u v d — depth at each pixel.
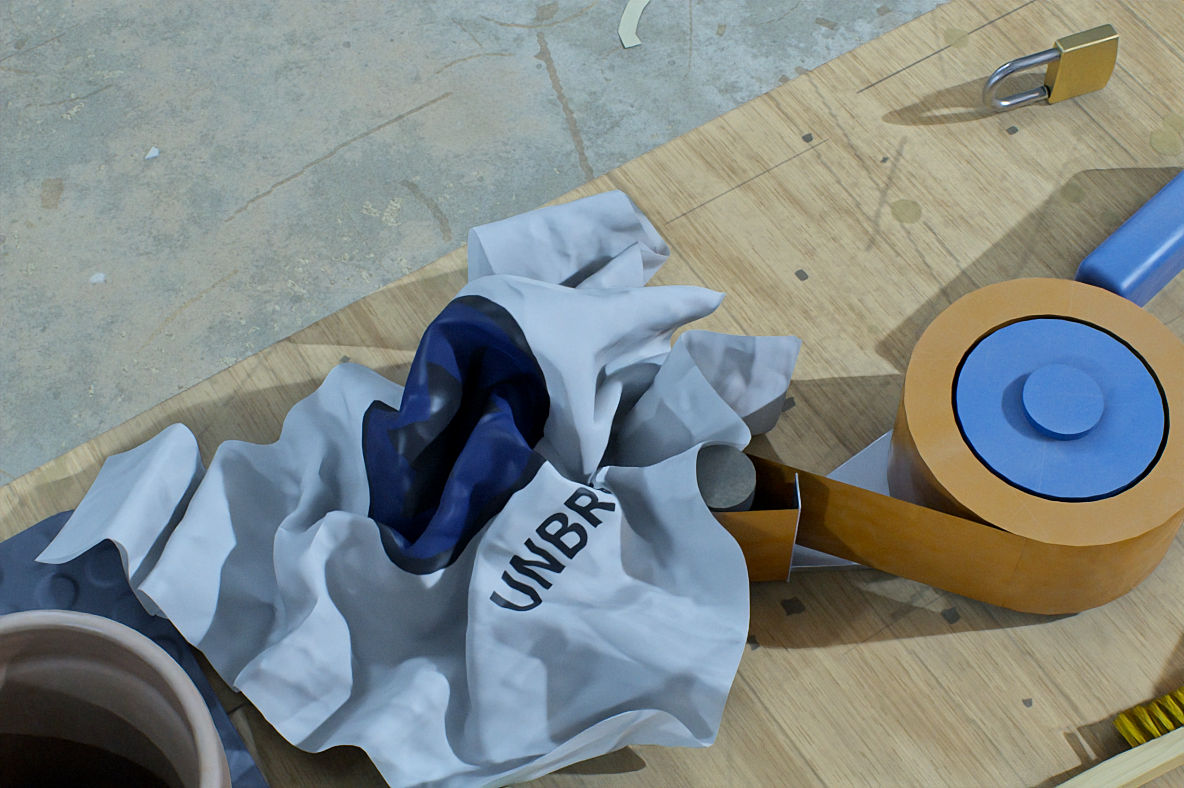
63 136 1.822
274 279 1.717
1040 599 0.611
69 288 1.714
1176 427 0.603
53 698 0.533
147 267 1.727
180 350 1.673
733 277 0.707
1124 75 0.767
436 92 1.847
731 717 0.606
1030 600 0.612
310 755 0.599
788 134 0.748
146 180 1.787
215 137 1.818
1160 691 0.609
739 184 0.733
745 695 0.610
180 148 1.810
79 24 1.911
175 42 1.893
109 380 1.655
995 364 0.618
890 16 1.904
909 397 0.611
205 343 1.677
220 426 0.671
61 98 1.852
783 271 0.709
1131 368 0.617
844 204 0.727
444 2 1.920
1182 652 0.617
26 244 1.745
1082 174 0.736
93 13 1.920
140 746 0.542
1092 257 0.655
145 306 1.701
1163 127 0.750
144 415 0.674
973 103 0.757
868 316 0.697
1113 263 0.652
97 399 1.643
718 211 0.726
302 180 1.784
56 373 1.660
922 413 0.607
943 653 0.618
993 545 0.591
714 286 0.705
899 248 0.715
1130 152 0.742
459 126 1.821
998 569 0.602
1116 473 0.594
